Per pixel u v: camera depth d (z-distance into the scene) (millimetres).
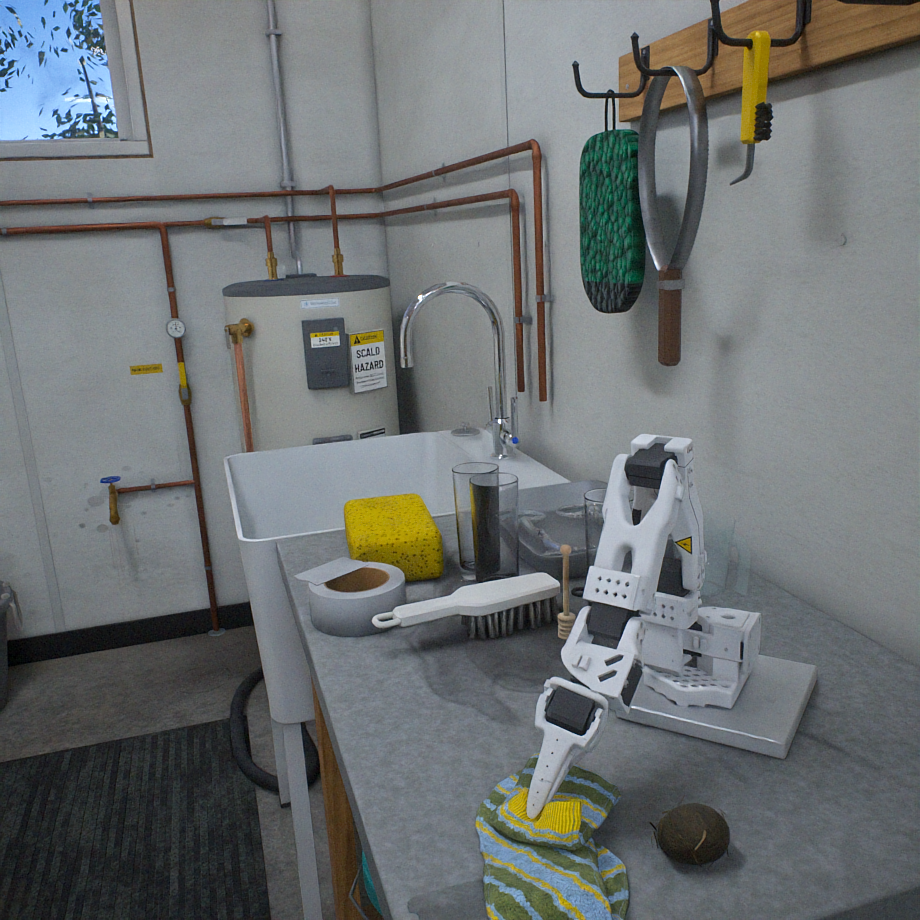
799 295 989
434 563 1152
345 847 1413
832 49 867
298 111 2792
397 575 1060
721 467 1183
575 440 1643
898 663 890
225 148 2753
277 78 2725
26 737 2481
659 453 740
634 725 803
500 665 927
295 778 1503
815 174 940
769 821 666
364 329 2521
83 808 2138
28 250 2655
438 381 2539
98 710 2607
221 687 2707
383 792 725
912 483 863
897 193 836
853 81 872
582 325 1551
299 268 2771
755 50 882
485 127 1902
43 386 2756
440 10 2101
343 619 1005
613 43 1322
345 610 1002
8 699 2699
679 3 1144
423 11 2234
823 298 952
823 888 597
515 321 1784
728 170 1087
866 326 896
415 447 2039
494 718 826
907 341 847
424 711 845
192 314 2839
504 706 846
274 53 2705
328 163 2856
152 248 2757
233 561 3071
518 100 1705
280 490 1963
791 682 831
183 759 2326
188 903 1811
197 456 2949
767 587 1089
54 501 2846
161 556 2991
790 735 752
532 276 1748
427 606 967
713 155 1113
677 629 790
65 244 2681
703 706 797
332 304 2446
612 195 1207
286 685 1441
